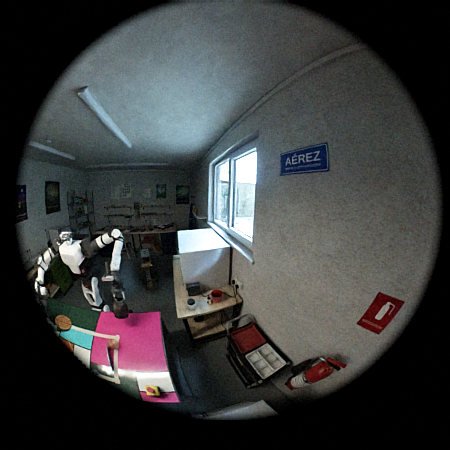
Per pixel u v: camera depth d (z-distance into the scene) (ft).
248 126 2.665
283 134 1.746
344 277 0.903
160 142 4.535
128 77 0.989
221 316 3.637
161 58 0.860
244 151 3.216
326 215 1.220
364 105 0.517
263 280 2.295
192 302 2.566
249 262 2.666
